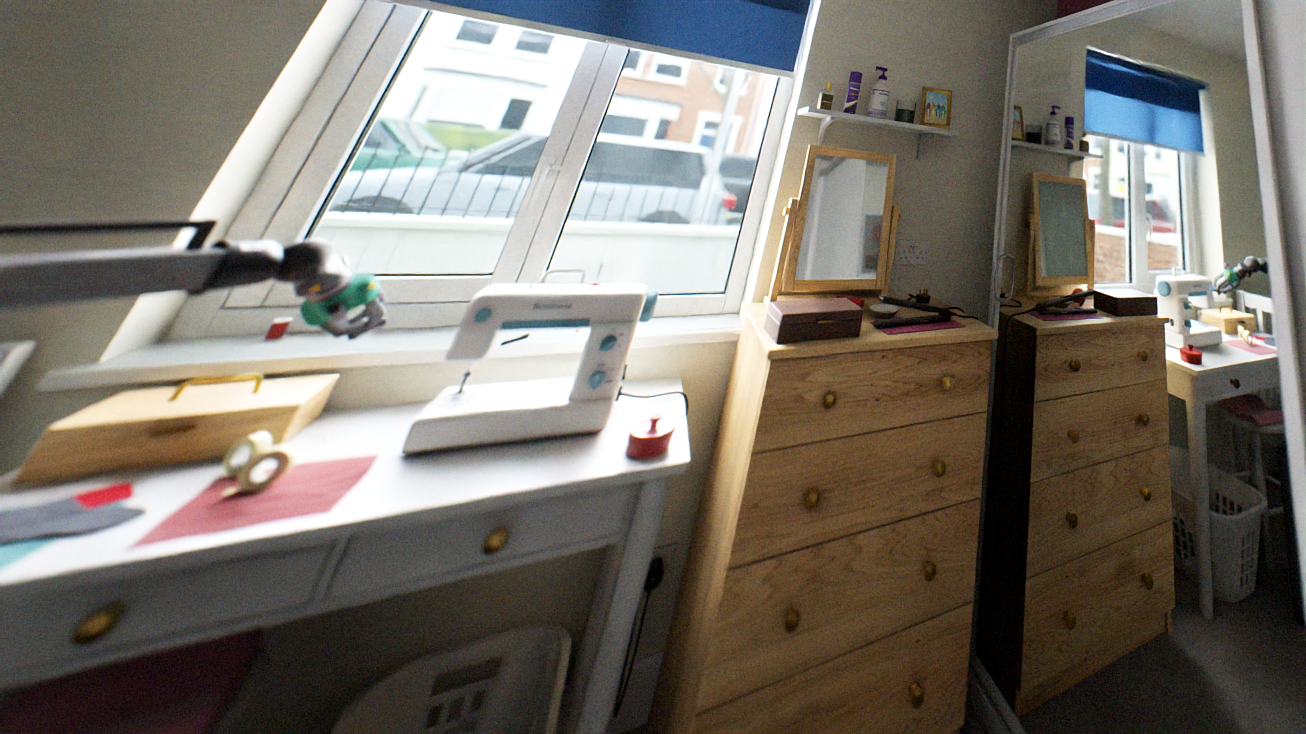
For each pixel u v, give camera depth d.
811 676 1.069
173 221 0.773
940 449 1.336
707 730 0.962
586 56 1.598
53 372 0.900
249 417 0.908
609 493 0.966
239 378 0.952
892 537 1.220
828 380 1.228
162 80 1.060
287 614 0.747
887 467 1.253
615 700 1.186
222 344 1.068
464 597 1.110
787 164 1.714
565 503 0.931
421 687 1.023
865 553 1.180
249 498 0.798
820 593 1.113
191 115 1.069
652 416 1.055
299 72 1.203
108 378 0.927
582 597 1.207
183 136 1.057
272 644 0.969
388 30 1.367
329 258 0.910
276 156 1.205
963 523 1.321
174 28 1.085
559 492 0.905
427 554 0.830
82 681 0.743
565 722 1.091
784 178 1.698
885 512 1.225
